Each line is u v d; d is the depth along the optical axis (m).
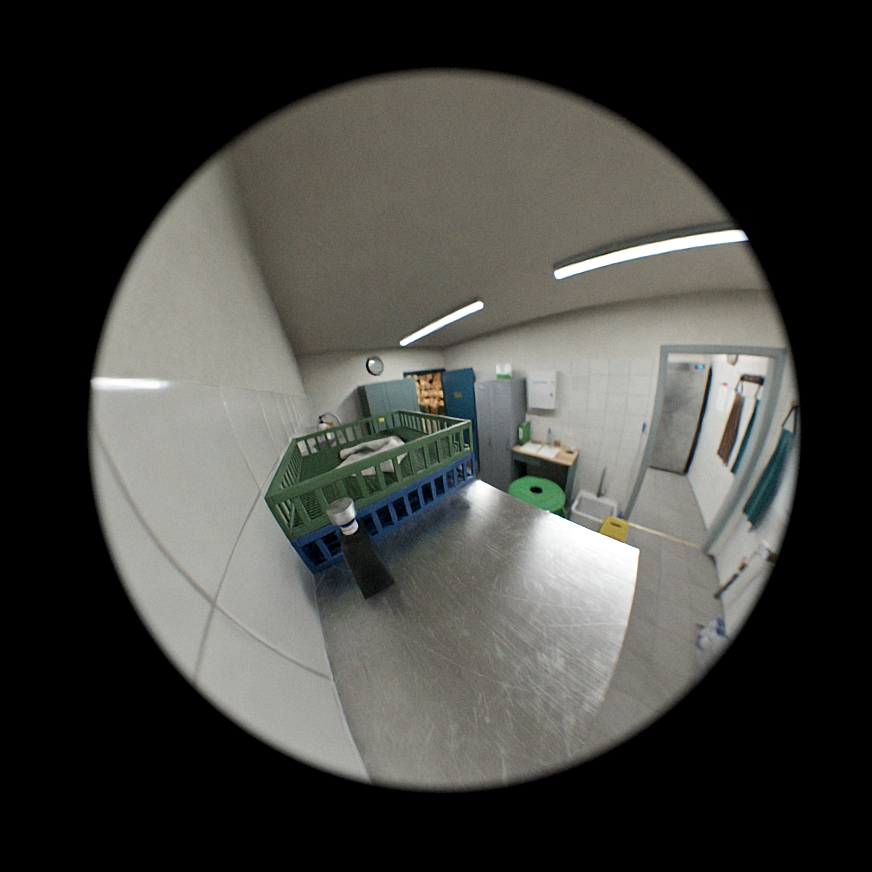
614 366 1.480
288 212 0.315
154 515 0.051
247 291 0.322
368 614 0.220
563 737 0.064
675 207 0.250
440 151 0.247
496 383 2.235
